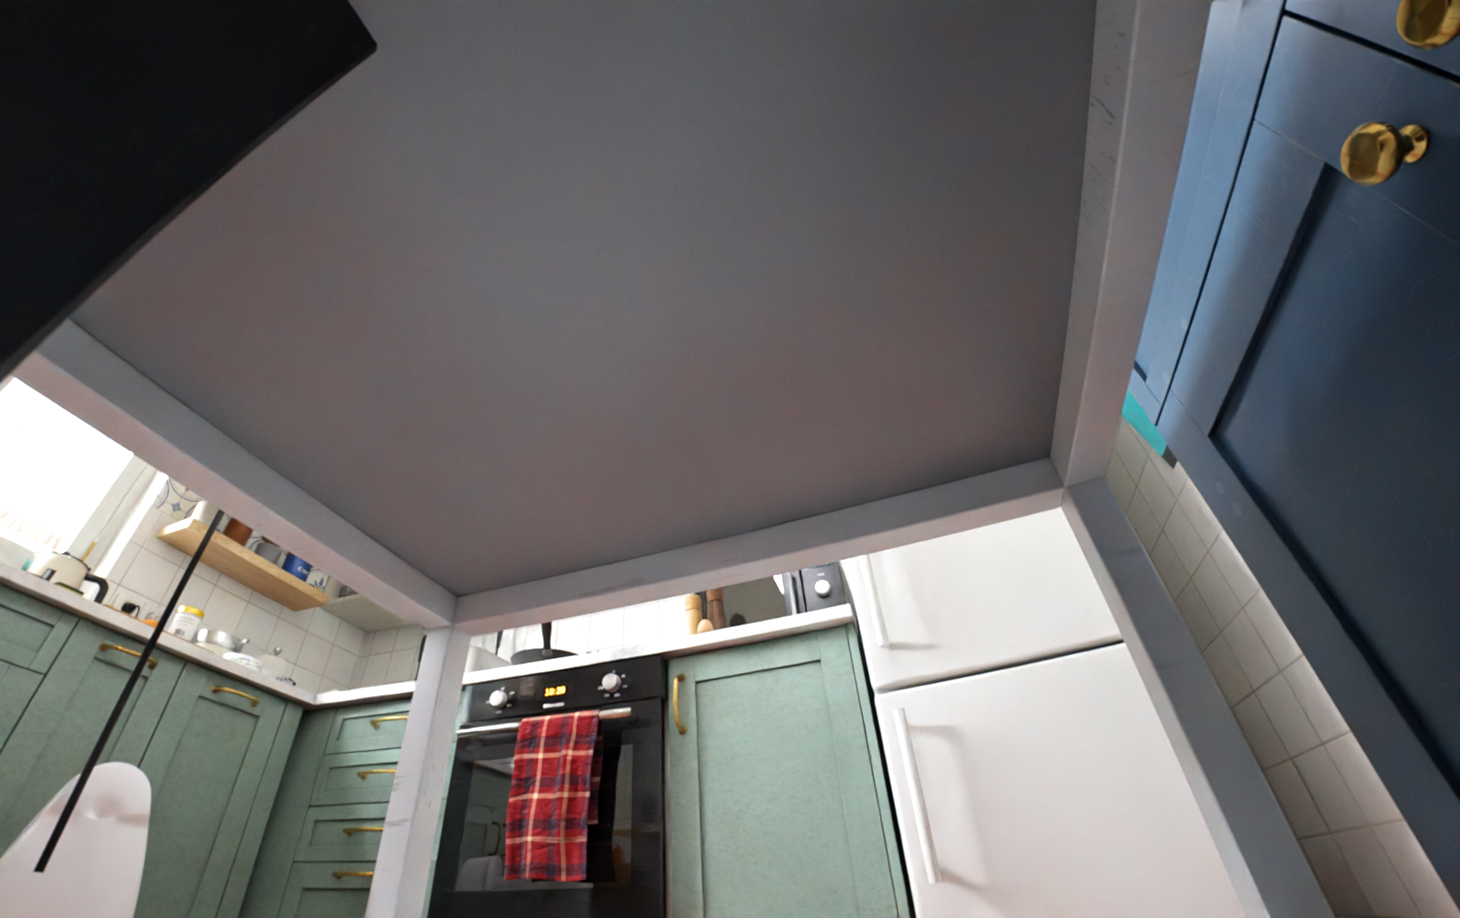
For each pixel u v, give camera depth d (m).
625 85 0.334
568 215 0.395
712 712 1.365
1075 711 1.021
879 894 1.027
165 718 1.335
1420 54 0.248
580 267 0.427
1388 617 0.364
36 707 1.093
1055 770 0.976
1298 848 0.366
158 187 0.092
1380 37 0.265
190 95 0.101
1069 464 0.575
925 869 0.953
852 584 1.337
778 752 1.260
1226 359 0.476
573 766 1.276
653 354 0.495
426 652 0.762
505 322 0.460
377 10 0.292
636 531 0.697
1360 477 0.367
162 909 1.203
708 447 0.589
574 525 0.682
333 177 0.360
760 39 0.318
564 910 1.144
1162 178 0.344
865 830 1.103
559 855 1.163
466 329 0.462
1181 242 0.506
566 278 0.433
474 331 0.464
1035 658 1.112
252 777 1.499
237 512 0.561
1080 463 0.573
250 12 0.119
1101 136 0.346
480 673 1.589
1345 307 0.347
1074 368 0.499
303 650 2.337
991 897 0.895
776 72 0.333
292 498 0.590
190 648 1.411
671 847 1.198
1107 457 0.568
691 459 0.602
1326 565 0.417
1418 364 0.304
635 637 2.210
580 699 1.441
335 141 0.343
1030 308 0.475
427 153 0.355
